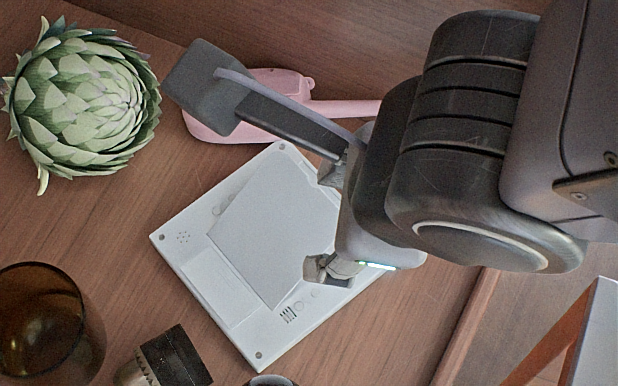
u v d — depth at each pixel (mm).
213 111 303
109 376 605
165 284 627
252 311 592
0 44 730
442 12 497
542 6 444
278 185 585
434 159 218
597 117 153
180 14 662
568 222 196
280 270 588
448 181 213
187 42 697
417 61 555
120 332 617
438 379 554
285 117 309
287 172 580
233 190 632
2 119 699
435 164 217
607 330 534
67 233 652
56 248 648
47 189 669
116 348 612
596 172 159
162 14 677
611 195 164
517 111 192
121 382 563
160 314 618
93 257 642
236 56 676
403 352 586
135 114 614
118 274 634
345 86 631
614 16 157
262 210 593
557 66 175
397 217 236
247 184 599
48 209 662
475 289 576
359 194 280
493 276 576
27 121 597
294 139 309
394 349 588
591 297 548
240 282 601
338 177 426
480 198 207
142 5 680
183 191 654
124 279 632
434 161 217
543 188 180
